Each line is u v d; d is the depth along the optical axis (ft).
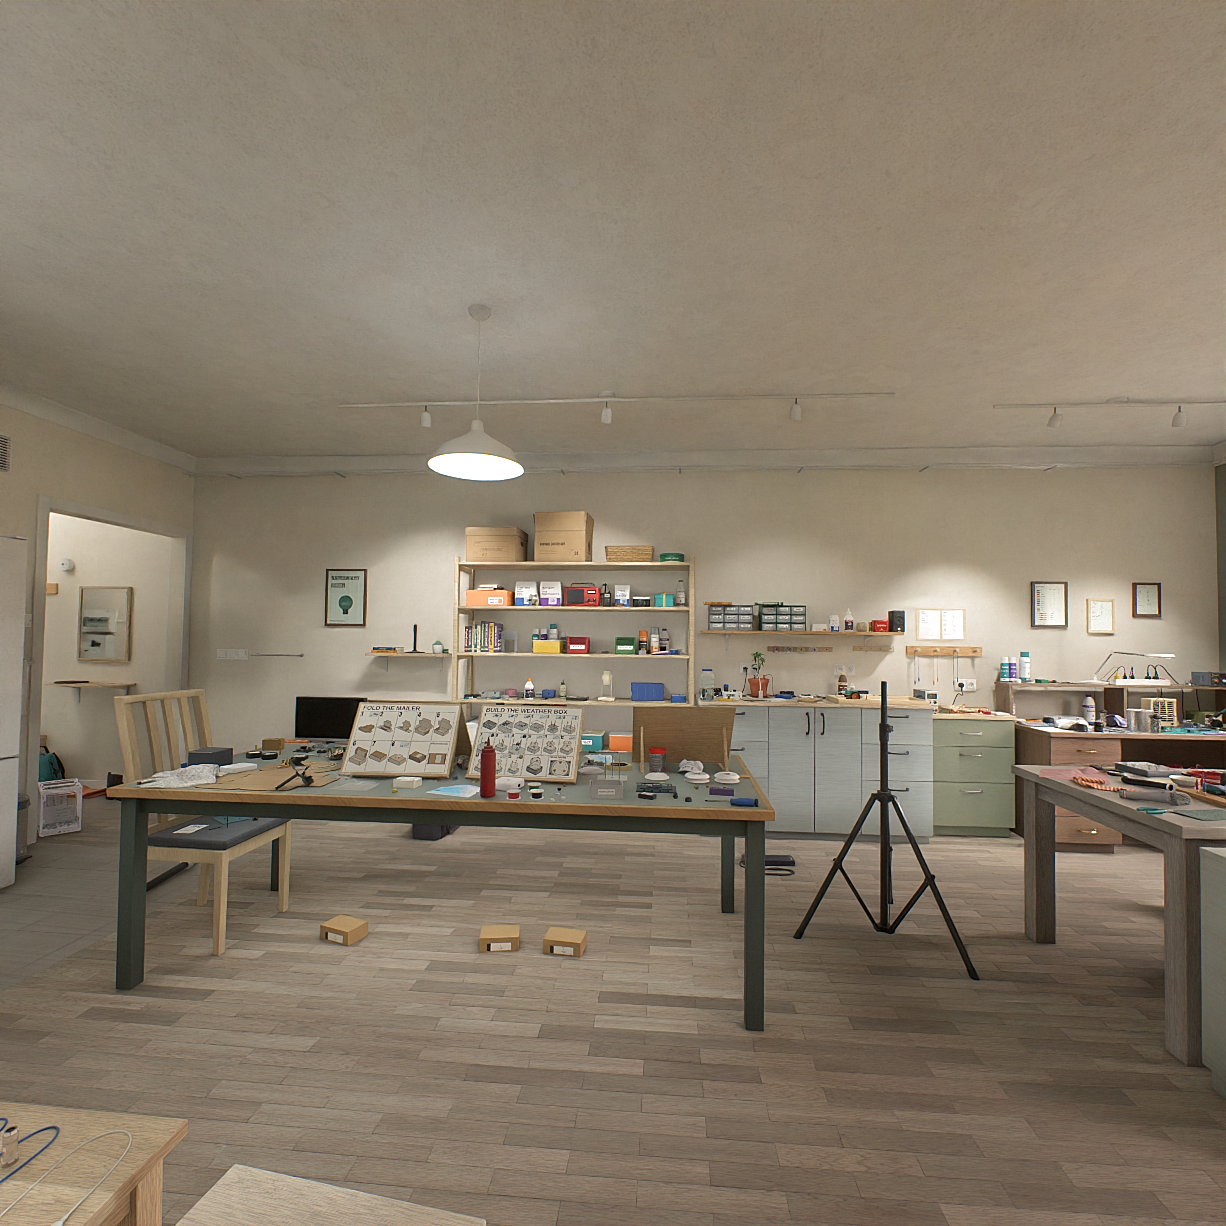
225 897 8.107
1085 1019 6.833
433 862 11.473
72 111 5.416
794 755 12.982
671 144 5.750
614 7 4.493
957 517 14.759
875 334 9.266
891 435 13.777
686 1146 5.069
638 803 6.830
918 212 6.614
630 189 6.337
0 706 9.628
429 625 15.712
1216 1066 5.677
